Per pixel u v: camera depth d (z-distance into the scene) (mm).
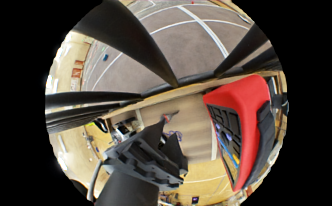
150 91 247
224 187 842
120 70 457
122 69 449
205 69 291
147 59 53
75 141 2798
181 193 1472
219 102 73
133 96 219
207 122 174
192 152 195
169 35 313
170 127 208
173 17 268
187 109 188
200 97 174
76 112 98
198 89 133
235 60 69
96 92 99
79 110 111
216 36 222
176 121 200
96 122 941
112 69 494
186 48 301
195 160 195
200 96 173
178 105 194
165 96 155
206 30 233
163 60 70
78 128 3944
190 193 1339
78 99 57
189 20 243
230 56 74
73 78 3325
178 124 200
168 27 302
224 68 116
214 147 171
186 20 250
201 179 1146
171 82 153
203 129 179
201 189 1171
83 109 128
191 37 277
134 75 416
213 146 172
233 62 78
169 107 202
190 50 297
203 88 129
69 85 2783
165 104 205
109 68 513
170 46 324
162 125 95
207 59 278
